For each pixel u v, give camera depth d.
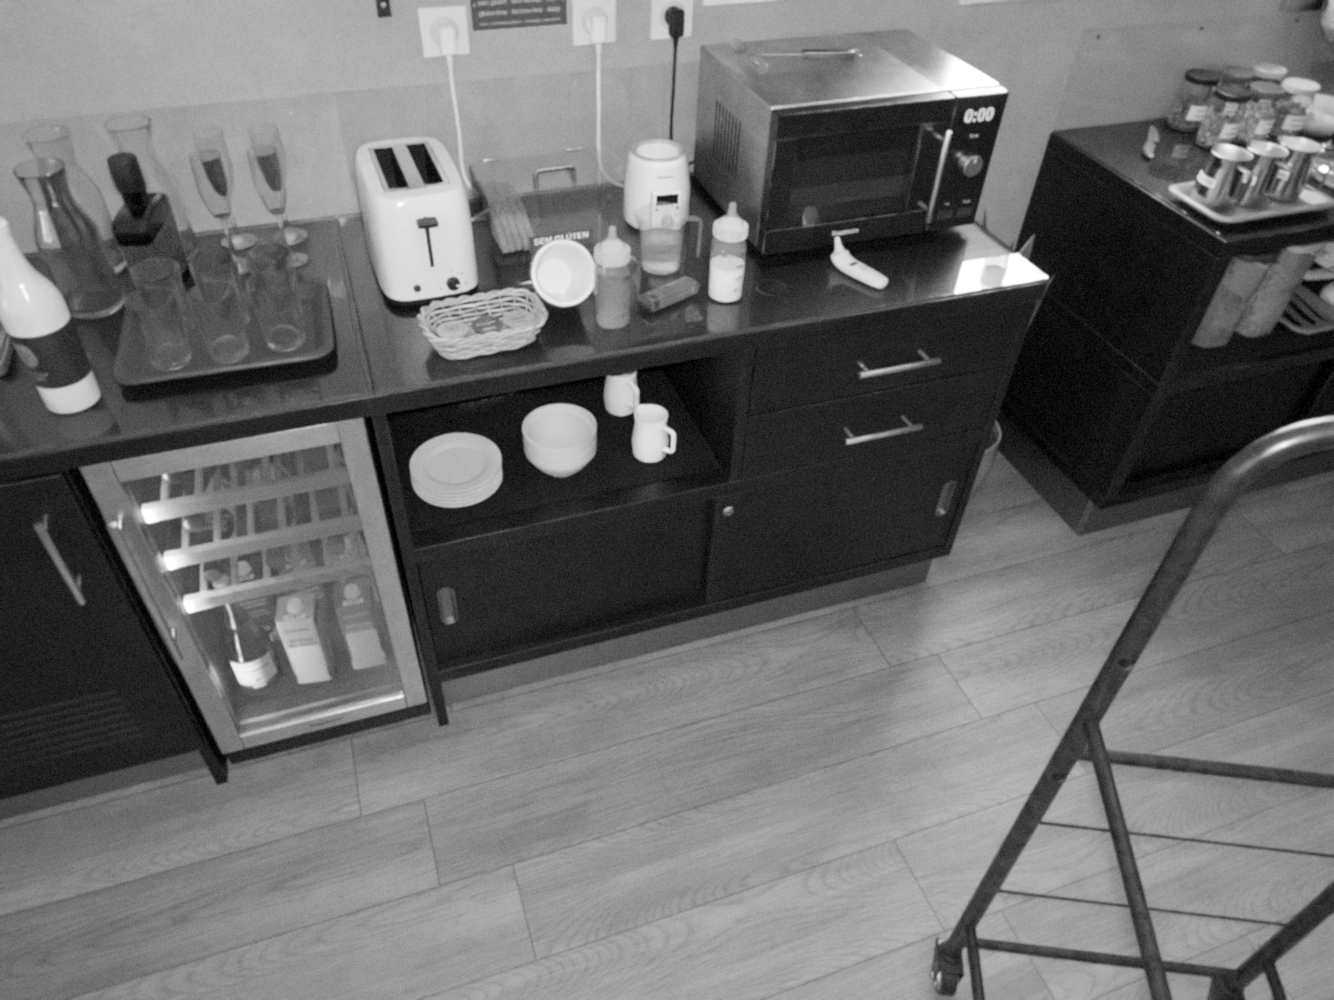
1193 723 2.116
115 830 1.850
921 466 2.022
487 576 1.832
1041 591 2.397
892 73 1.747
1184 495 2.595
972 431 1.996
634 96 1.903
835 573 2.167
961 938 1.583
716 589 2.063
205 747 1.843
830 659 2.217
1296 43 2.379
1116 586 2.418
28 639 1.512
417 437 1.916
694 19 1.843
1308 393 2.442
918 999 1.668
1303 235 1.971
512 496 1.796
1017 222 2.459
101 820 1.864
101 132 1.630
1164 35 2.231
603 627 2.029
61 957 1.672
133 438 1.353
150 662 1.630
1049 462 2.598
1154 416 2.218
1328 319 2.366
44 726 1.644
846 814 1.927
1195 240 1.973
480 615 1.898
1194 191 1.989
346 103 1.732
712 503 1.899
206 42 1.595
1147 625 1.033
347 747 2.004
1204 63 2.324
